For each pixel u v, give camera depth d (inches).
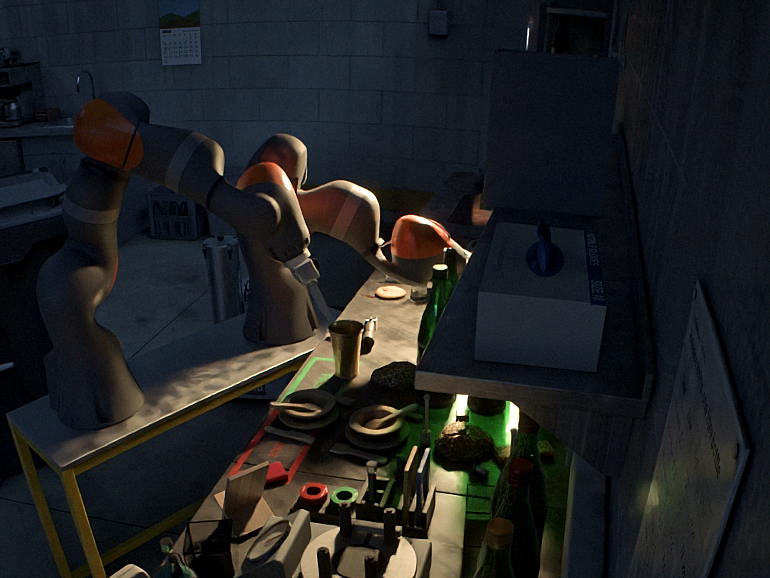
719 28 20.47
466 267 38.82
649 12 49.83
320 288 176.88
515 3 167.52
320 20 176.55
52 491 108.50
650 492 24.12
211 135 198.96
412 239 67.58
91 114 52.67
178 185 57.20
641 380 28.93
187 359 83.39
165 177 56.77
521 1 167.01
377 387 67.59
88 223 59.97
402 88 184.46
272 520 48.38
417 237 67.52
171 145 55.45
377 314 80.62
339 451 58.69
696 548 15.96
